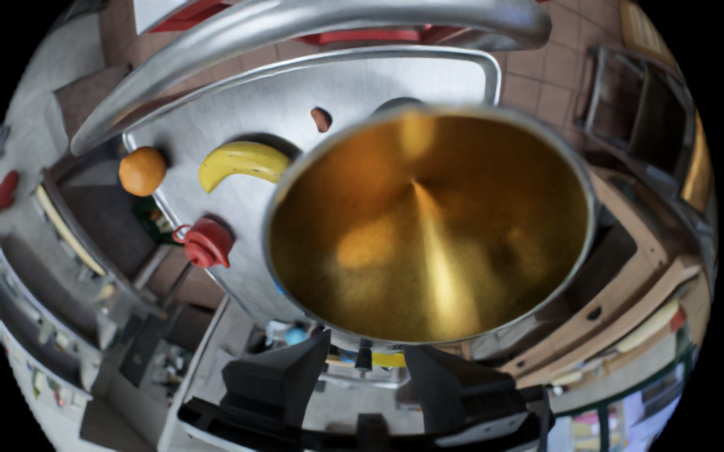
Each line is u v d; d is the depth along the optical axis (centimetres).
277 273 7.7
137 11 8.8
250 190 25.9
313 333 50.5
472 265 9.7
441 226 11.0
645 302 27.5
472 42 12.5
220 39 6.2
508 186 6.1
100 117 8.4
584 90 54.8
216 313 225.5
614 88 44.8
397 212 11.7
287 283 8.3
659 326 23.2
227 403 6.5
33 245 37.4
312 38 54.3
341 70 15.4
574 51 44.9
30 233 35.0
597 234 82.3
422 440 5.4
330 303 10.0
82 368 58.1
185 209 30.5
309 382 10.0
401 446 5.5
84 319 71.5
